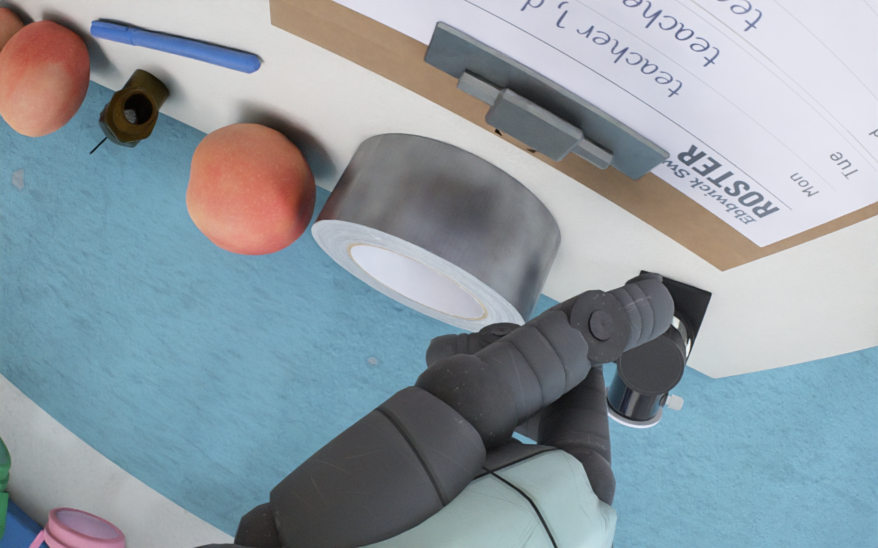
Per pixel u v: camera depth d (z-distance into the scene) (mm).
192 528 317
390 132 262
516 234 247
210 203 278
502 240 243
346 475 87
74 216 365
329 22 194
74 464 317
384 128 261
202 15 229
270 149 283
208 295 361
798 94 121
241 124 292
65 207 366
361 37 195
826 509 357
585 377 119
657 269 262
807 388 385
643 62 144
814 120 125
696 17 119
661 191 198
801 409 379
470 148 243
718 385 378
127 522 312
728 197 178
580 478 95
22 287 345
